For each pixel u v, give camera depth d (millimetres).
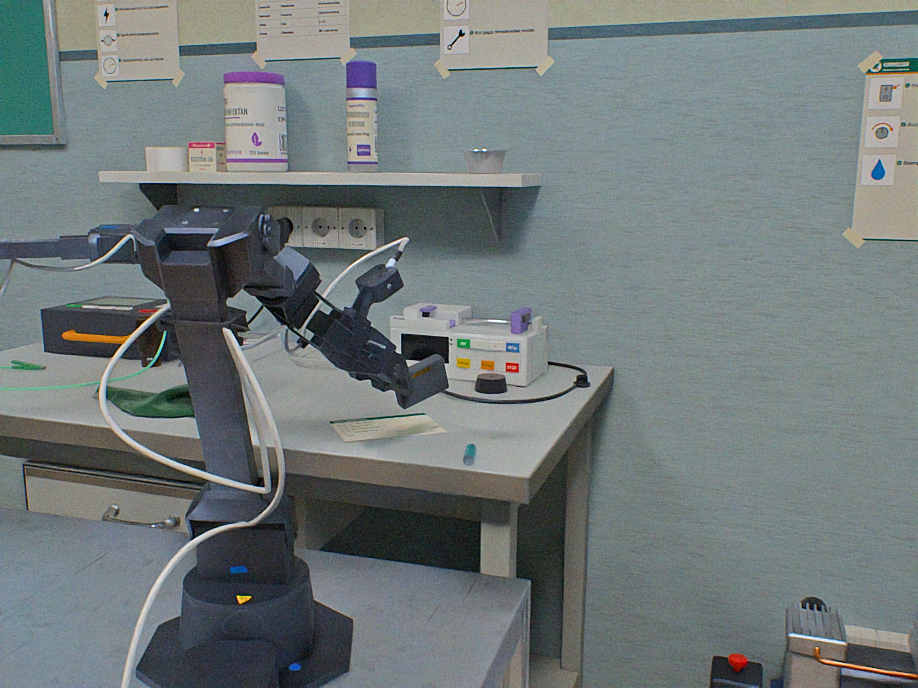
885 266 1505
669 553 1726
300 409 1376
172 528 1317
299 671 843
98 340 1694
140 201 1976
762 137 1530
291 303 977
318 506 1329
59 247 1103
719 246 1588
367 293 1108
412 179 1597
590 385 1536
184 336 738
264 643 808
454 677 850
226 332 722
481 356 1535
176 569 1076
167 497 1309
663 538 1724
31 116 2015
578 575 1712
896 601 1603
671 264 1621
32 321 2143
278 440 738
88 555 1114
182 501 1302
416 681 844
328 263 1851
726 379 1628
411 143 1742
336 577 1057
